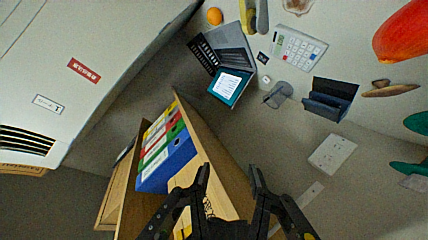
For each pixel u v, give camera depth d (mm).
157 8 327
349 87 222
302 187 285
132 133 1004
